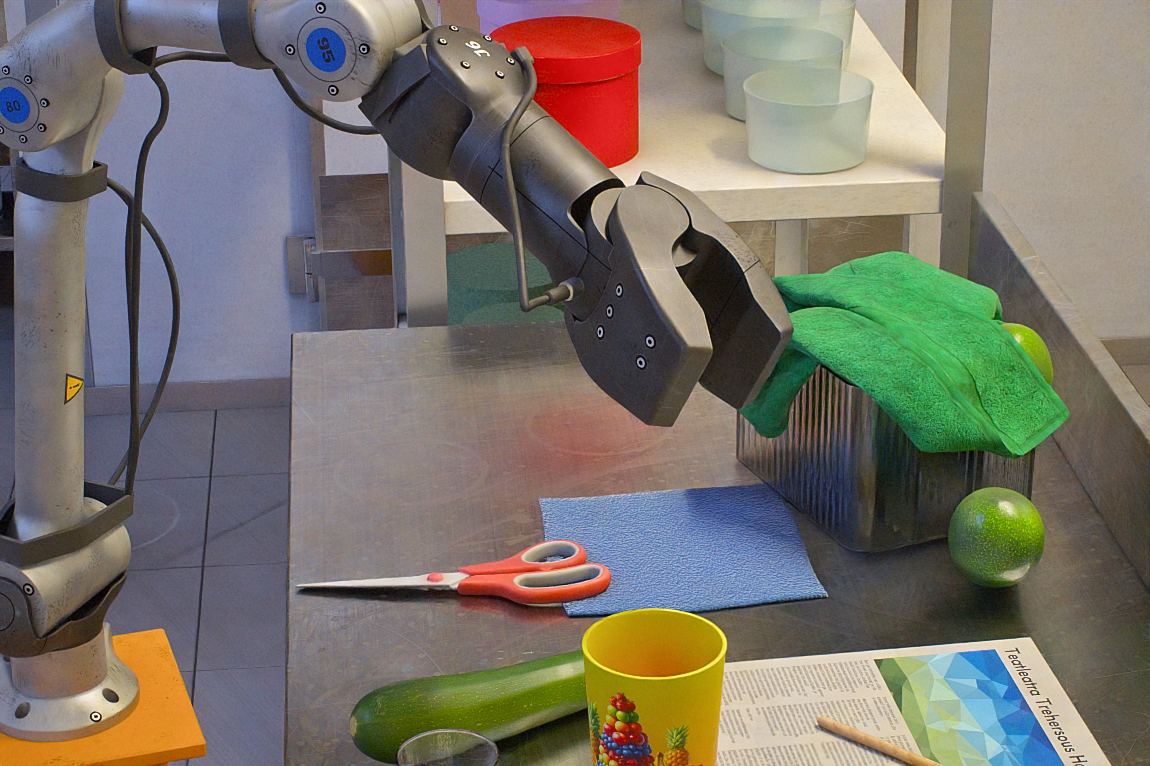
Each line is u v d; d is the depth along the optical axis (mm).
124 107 4061
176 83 4053
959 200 2247
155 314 4202
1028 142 4223
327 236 4099
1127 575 1783
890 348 1767
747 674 1664
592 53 2237
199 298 4198
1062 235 4293
